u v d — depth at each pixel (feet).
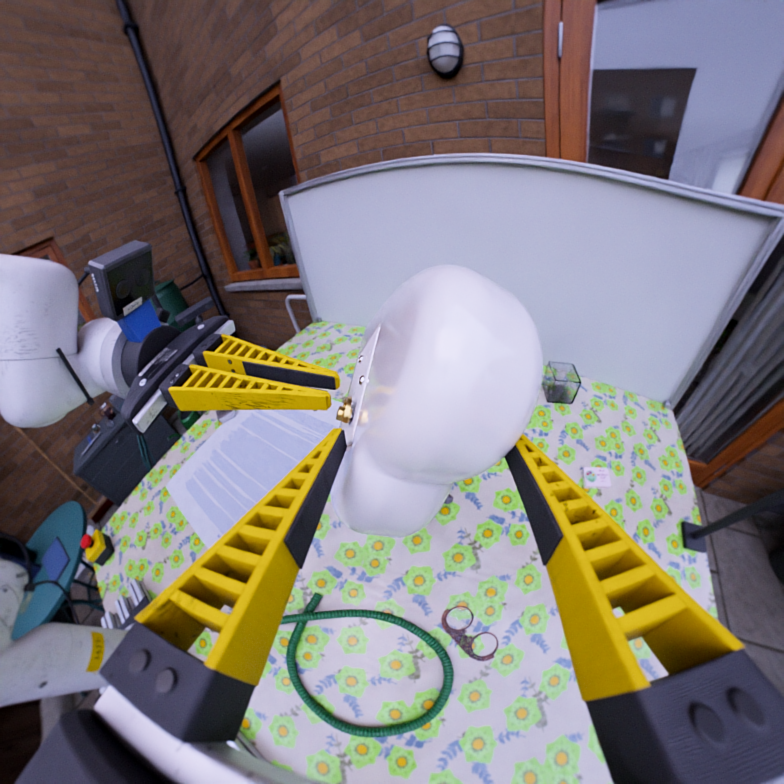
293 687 0.712
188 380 0.424
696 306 0.987
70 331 0.363
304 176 3.301
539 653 0.698
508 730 0.449
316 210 2.400
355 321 3.266
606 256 1.323
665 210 0.807
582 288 1.616
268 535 0.182
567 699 0.476
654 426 1.467
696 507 0.865
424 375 0.221
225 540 0.171
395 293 0.397
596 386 1.957
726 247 0.636
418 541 1.345
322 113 2.335
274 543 0.174
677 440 1.285
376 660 0.841
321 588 1.181
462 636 0.883
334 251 2.690
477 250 1.946
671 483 1.076
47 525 1.525
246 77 2.014
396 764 0.408
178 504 1.632
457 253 2.061
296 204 2.441
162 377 0.430
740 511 0.486
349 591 1.161
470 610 0.980
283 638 0.937
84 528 1.611
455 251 2.057
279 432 2.124
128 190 3.348
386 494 0.313
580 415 1.768
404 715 0.591
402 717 0.584
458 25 0.968
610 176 0.894
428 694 0.665
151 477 1.854
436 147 2.241
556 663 0.627
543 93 1.186
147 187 3.742
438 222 1.943
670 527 0.877
